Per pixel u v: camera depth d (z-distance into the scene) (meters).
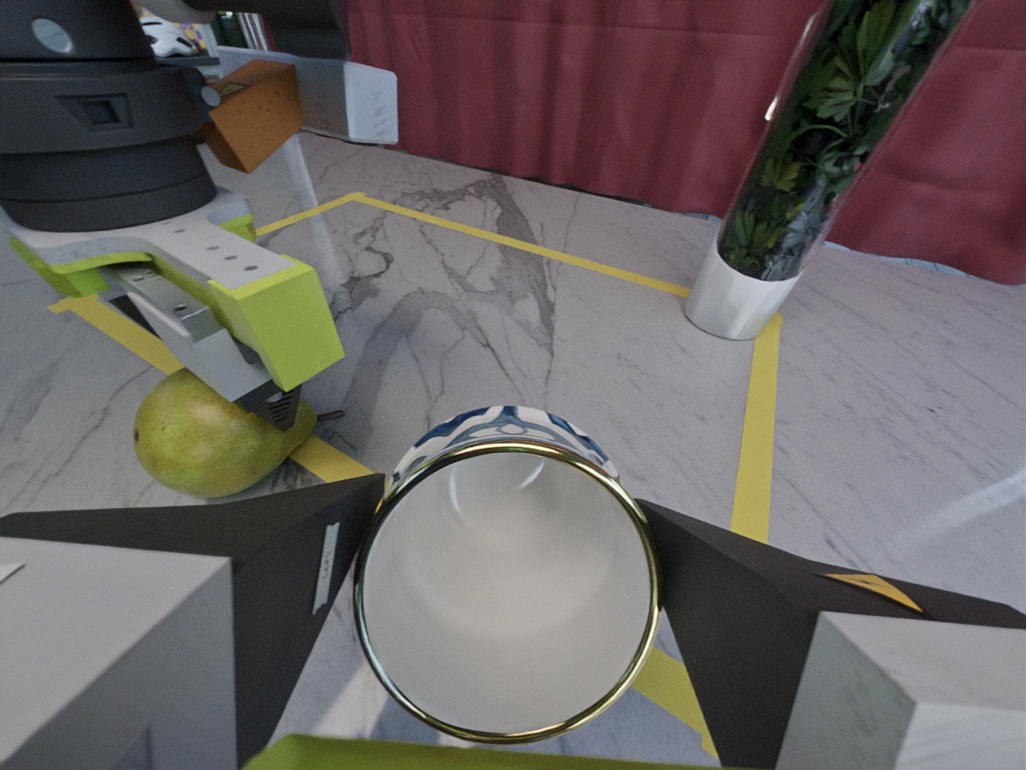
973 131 0.361
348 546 0.083
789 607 0.051
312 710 0.142
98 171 0.104
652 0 0.424
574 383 0.274
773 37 0.398
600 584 0.114
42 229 0.108
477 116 0.600
